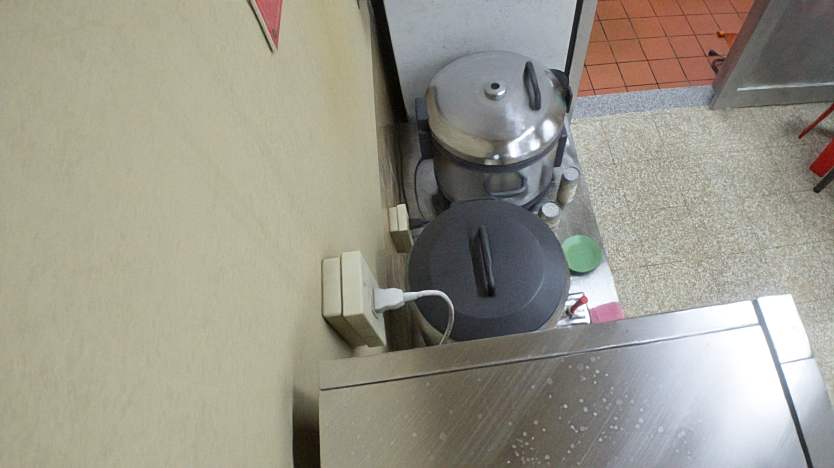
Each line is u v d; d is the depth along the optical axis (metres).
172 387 0.225
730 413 0.341
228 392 0.282
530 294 0.804
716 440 0.334
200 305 0.264
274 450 0.334
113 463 0.175
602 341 0.365
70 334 0.163
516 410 0.345
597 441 0.336
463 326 0.791
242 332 0.313
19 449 0.131
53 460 0.145
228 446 0.271
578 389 0.351
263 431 0.322
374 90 1.239
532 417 0.343
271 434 0.334
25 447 0.134
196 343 0.254
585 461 0.331
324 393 0.352
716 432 0.336
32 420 0.139
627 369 0.356
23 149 0.148
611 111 2.762
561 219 1.500
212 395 0.262
